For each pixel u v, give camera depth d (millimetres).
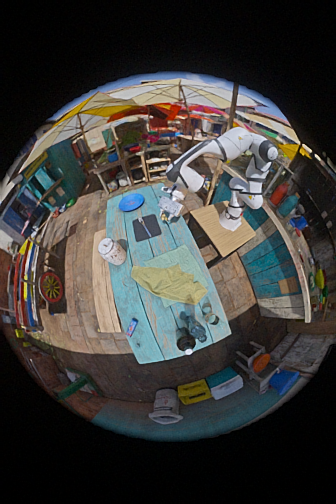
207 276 603
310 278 377
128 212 780
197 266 623
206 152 255
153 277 598
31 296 491
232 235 745
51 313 956
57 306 1060
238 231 761
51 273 997
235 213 612
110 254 489
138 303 549
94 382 562
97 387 503
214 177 1134
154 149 1526
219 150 231
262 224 825
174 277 599
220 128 4948
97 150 3989
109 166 1330
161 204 533
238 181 450
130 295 564
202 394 602
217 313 525
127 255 650
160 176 2080
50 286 894
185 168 327
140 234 698
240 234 751
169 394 560
